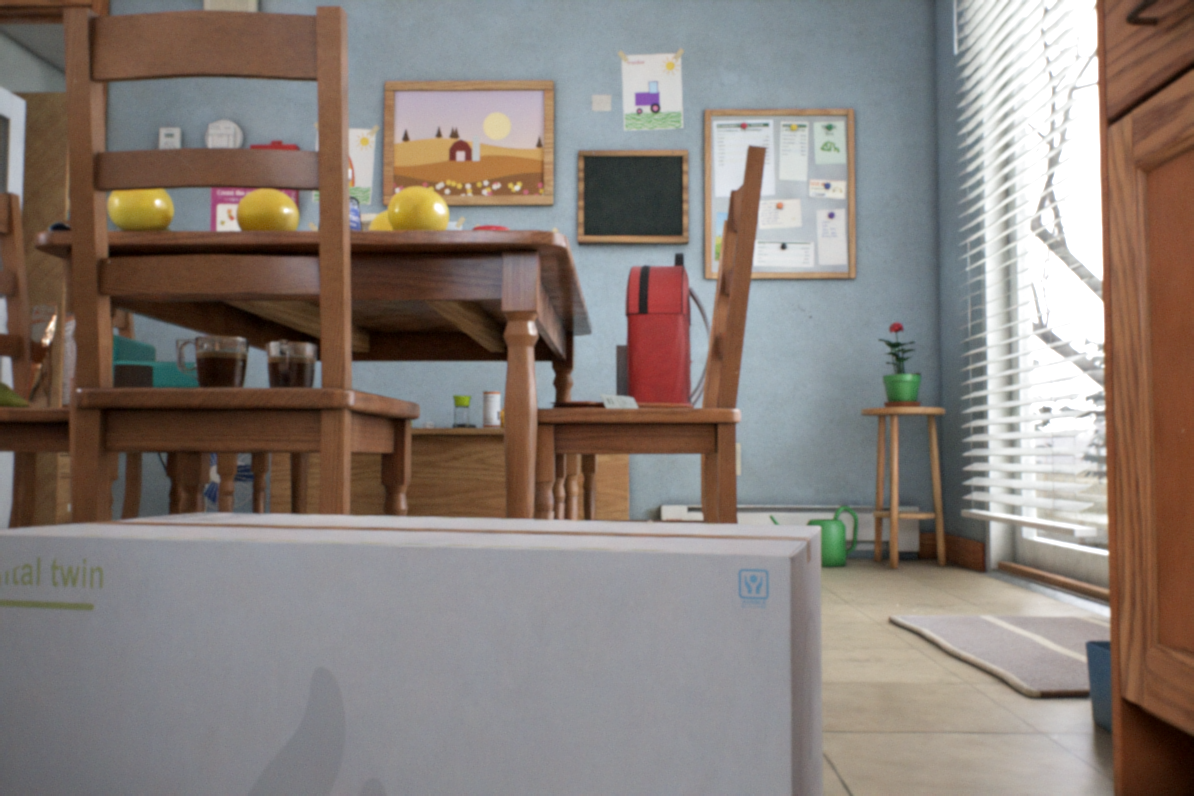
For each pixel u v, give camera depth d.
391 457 1.751
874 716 1.468
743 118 3.829
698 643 0.639
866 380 3.777
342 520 0.959
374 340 3.124
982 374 3.322
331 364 1.412
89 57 1.394
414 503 3.422
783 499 3.761
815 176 3.812
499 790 0.666
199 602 0.730
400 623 0.690
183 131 3.884
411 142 3.854
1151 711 1.085
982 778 1.187
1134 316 1.079
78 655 0.753
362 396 1.460
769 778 0.624
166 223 1.864
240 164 1.393
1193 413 0.984
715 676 0.635
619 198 3.828
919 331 3.782
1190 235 0.989
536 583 0.667
